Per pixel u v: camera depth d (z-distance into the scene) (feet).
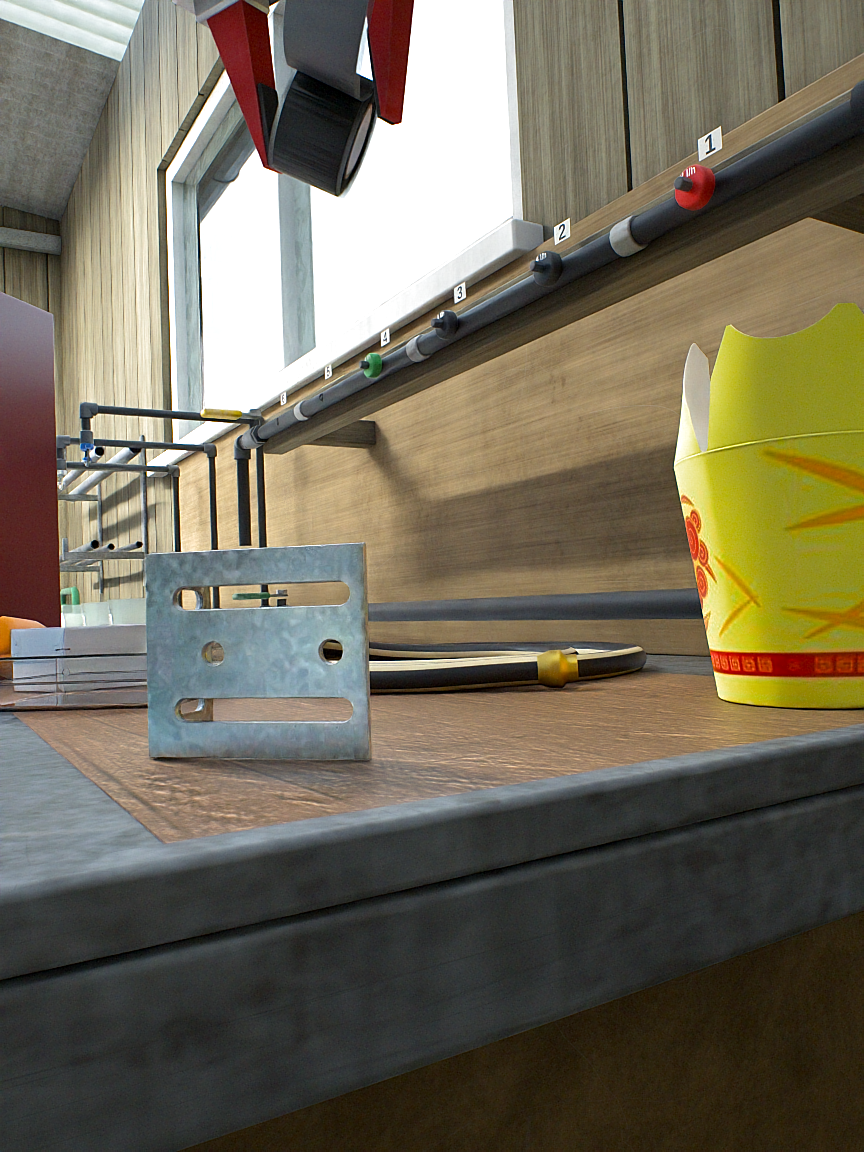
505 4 2.986
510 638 2.801
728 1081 0.837
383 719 1.176
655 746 0.880
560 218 2.660
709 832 0.590
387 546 3.503
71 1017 0.383
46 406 2.828
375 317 3.461
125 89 7.735
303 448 4.218
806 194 1.415
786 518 1.092
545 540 2.639
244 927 0.431
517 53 2.826
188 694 0.908
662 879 0.565
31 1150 0.372
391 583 3.480
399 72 1.044
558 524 2.585
